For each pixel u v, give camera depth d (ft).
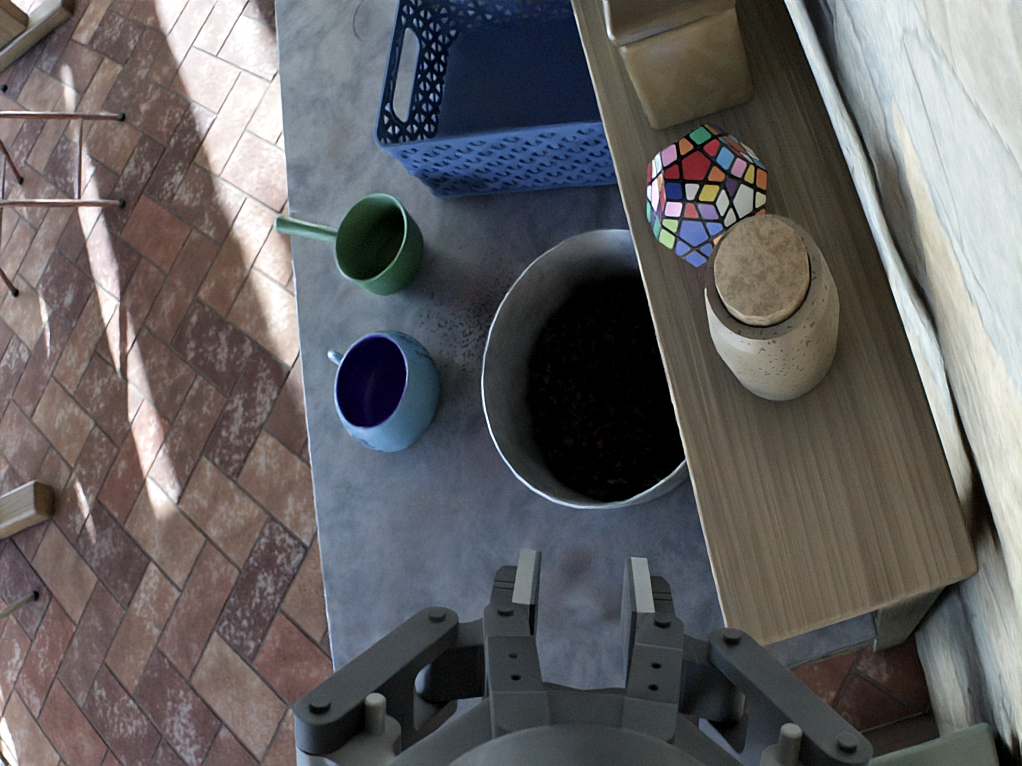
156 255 7.956
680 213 1.802
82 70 9.303
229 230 7.663
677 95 1.971
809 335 1.565
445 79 3.329
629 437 2.603
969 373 1.494
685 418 1.902
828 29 1.882
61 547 7.521
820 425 1.788
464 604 2.775
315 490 3.100
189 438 7.218
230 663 6.500
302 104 3.623
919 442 1.702
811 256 1.548
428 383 2.870
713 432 1.871
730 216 1.784
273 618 6.461
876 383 1.764
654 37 1.802
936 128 1.226
